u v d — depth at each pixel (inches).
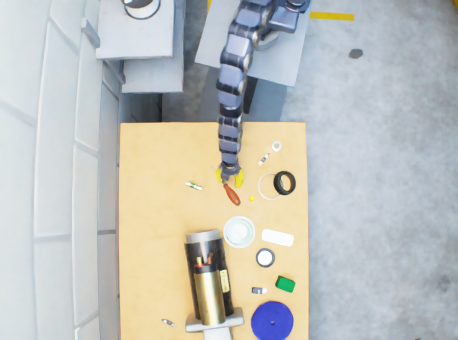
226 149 43.20
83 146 39.08
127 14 42.03
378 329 89.87
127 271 51.55
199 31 96.18
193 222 52.46
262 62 54.63
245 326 51.22
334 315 90.02
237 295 51.63
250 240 51.57
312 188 92.95
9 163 23.99
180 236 52.22
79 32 36.56
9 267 23.42
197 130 53.71
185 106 94.14
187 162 53.24
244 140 53.74
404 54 97.18
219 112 39.25
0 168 22.79
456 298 91.03
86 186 39.78
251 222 51.73
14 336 23.00
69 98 34.82
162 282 51.54
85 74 39.06
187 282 51.63
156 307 51.17
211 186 53.00
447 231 92.75
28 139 26.79
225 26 55.04
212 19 55.11
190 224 52.42
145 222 52.28
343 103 95.27
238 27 34.47
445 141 95.11
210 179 53.09
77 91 37.00
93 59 41.49
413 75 96.65
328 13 97.65
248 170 53.34
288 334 50.34
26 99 26.24
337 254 91.52
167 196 52.71
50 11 29.38
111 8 42.12
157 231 52.21
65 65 33.48
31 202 27.23
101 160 45.23
